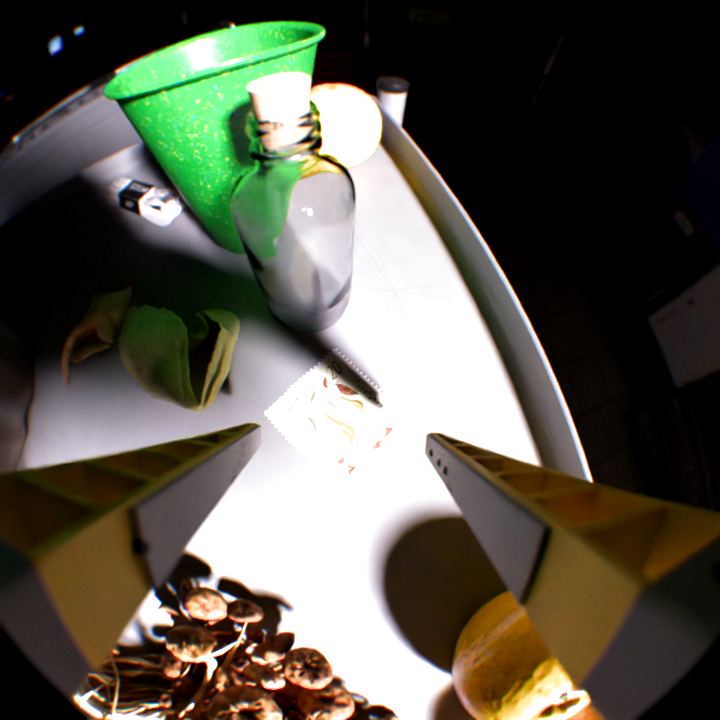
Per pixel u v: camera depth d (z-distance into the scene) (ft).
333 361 0.446
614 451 3.307
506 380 0.454
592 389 3.614
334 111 0.465
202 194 0.342
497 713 0.165
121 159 0.572
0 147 2.822
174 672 0.223
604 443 3.344
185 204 0.514
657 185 4.645
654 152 4.288
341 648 0.302
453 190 4.789
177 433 0.393
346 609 0.325
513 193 4.955
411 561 0.354
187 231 0.526
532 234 4.569
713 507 1.756
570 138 6.574
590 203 5.245
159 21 6.472
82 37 2.669
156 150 0.264
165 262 0.497
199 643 0.226
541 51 5.730
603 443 3.343
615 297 3.611
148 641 0.267
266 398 0.421
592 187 5.554
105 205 0.560
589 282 4.317
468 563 0.355
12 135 2.870
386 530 0.369
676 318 2.528
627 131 4.747
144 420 0.394
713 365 2.064
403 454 0.406
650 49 2.571
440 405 0.434
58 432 0.367
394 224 0.552
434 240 0.544
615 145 5.343
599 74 4.490
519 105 5.947
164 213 0.503
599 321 4.039
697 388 2.107
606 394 3.602
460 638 0.278
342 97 0.459
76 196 0.576
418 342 0.466
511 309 0.443
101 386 0.405
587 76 4.857
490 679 0.195
